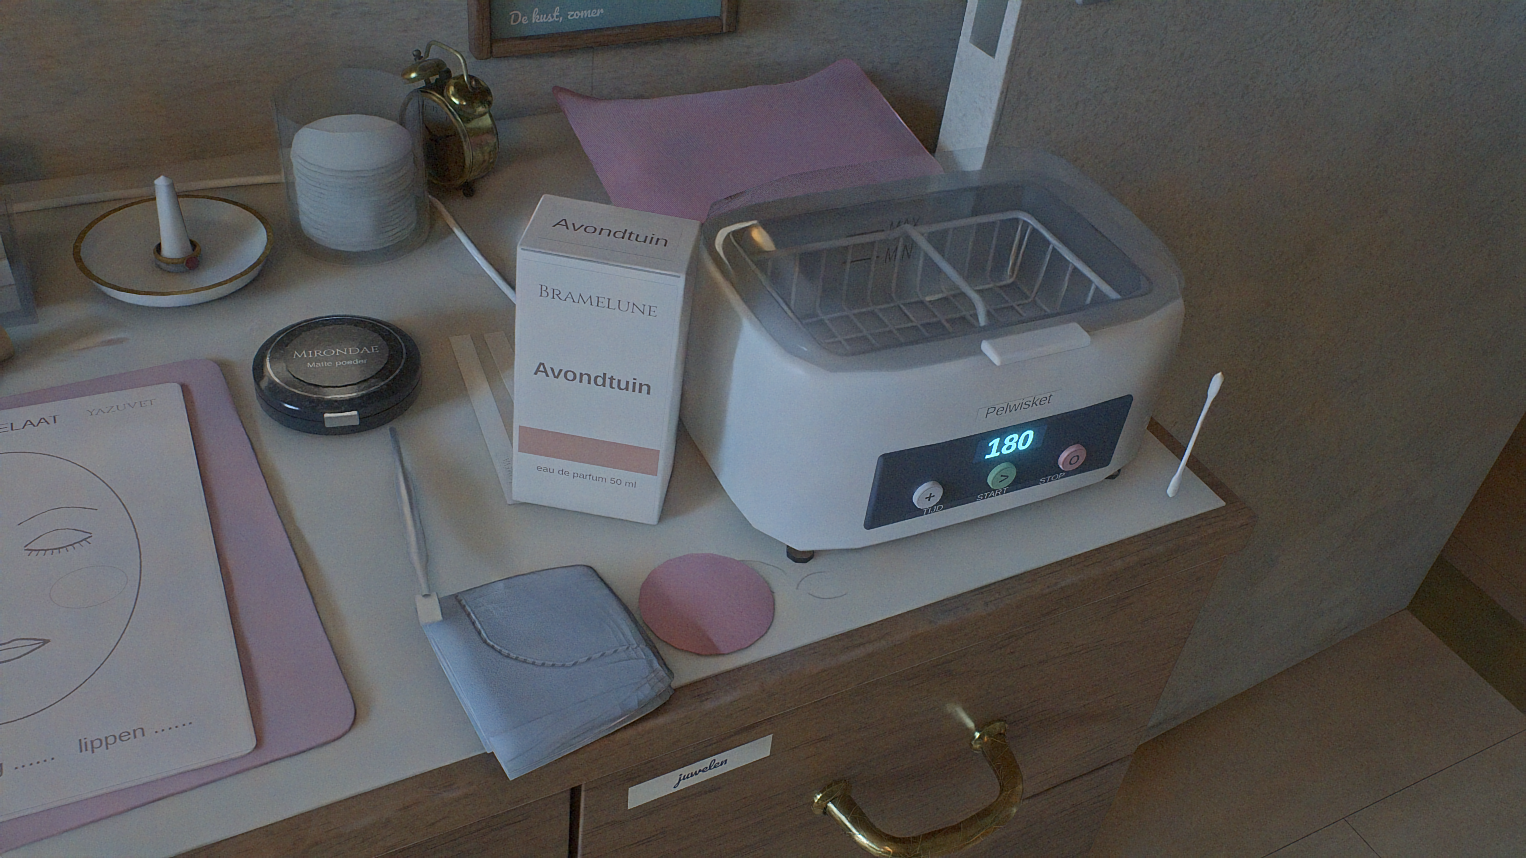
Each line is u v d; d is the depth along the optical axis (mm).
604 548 554
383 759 465
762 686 511
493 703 476
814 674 521
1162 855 1370
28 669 474
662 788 527
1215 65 816
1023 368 529
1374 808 1445
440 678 494
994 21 717
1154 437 652
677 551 557
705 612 530
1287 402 1148
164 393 592
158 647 487
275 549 531
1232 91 841
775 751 551
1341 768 1482
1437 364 1270
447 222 723
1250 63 834
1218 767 1464
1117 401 567
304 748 463
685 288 496
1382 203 1028
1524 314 1309
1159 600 631
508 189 760
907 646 541
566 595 518
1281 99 875
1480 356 1314
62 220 689
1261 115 873
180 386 597
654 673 495
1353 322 1123
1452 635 1656
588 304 500
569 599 516
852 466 524
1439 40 933
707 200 695
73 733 456
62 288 646
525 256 491
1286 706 1542
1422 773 1489
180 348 622
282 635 499
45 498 536
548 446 545
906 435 522
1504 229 1171
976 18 729
